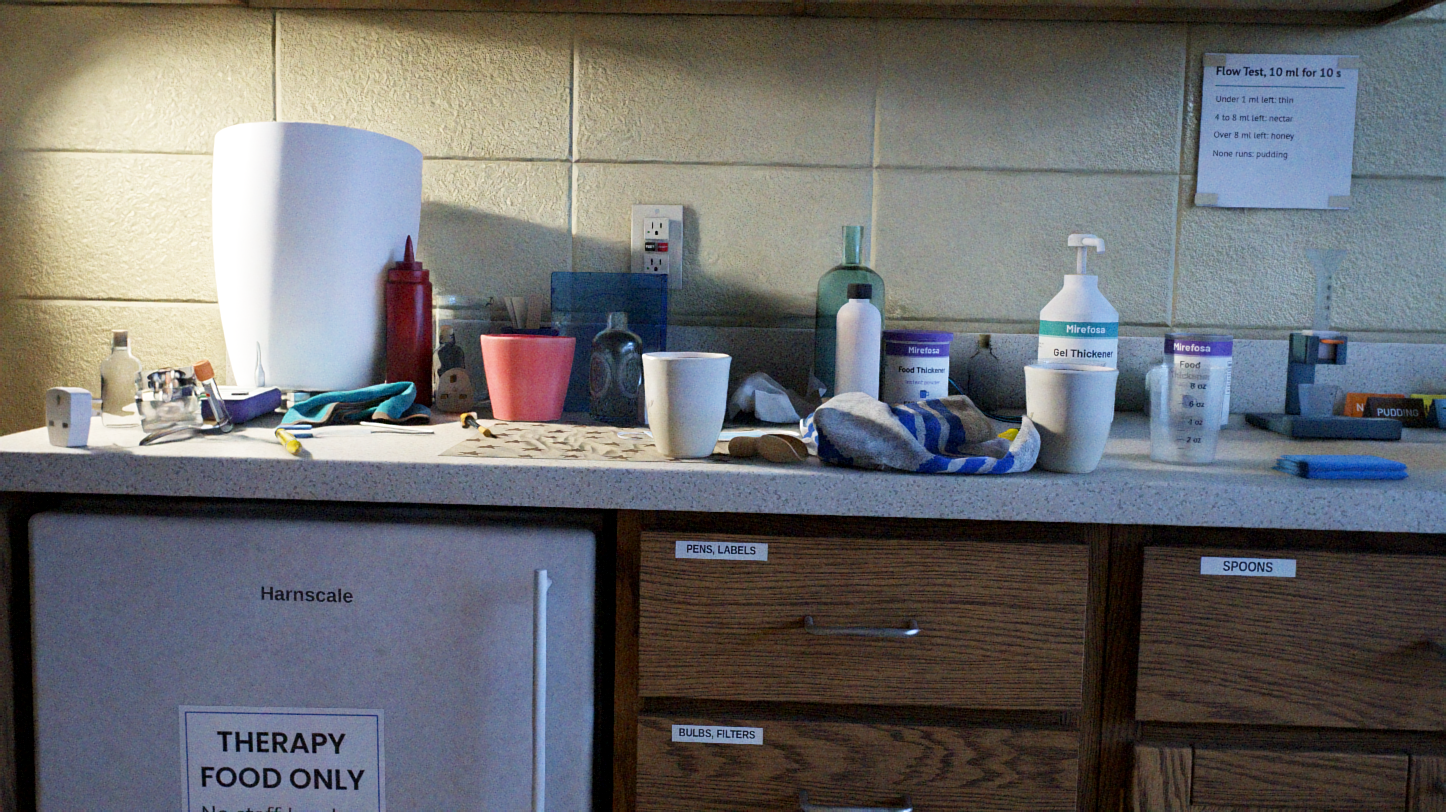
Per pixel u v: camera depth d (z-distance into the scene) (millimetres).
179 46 1824
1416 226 1783
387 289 1602
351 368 1603
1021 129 1791
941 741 1248
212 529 1276
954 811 1254
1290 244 1792
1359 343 1781
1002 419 1635
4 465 1229
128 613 1287
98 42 1828
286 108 1827
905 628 1239
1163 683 1234
